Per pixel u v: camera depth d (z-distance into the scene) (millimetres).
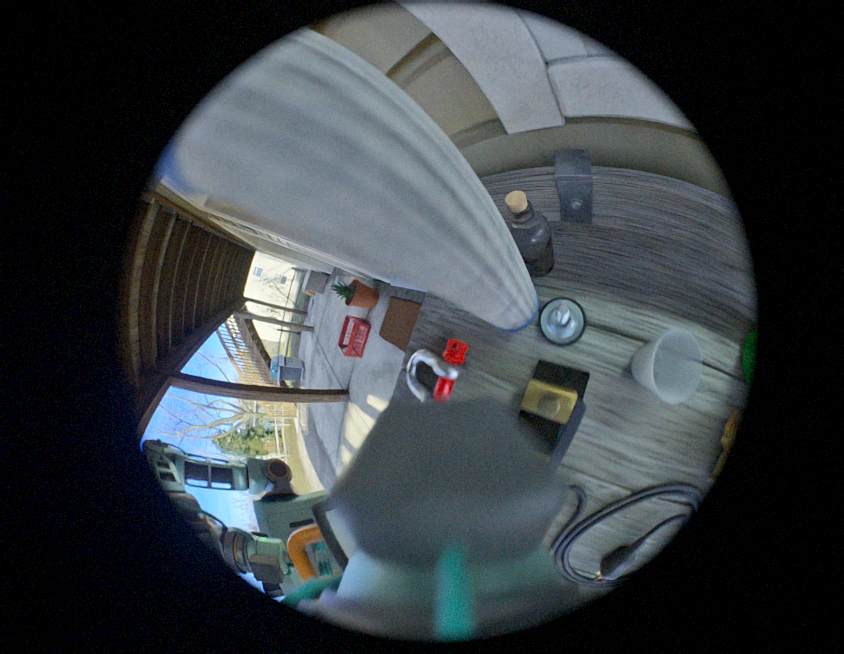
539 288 167
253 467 204
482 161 172
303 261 3383
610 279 117
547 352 149
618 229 110
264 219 812
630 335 98
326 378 2826
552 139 98
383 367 1702
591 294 129
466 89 74
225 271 1963
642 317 91
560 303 147
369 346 1956
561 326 133
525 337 167
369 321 2071
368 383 1832
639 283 95
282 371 3758
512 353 173
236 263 2317
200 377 690
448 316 237
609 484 68
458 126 124
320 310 4026
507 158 152
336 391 2023
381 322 1887
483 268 73
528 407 121
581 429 108
